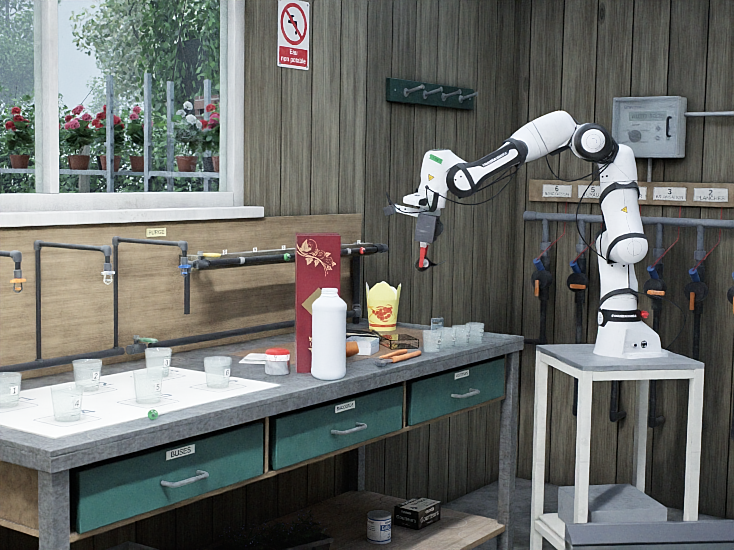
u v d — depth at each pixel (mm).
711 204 4167
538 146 3264
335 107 3604
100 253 2807
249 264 3097
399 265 3975
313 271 2762
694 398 3211
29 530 2066
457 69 4219
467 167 3224
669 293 4301
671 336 4308
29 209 2670
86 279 2775
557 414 4618
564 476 4618
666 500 4363
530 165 4617
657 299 4198
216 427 2282
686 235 4247
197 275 3099
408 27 3921
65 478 1980
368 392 2944
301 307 2768
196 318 3107
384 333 3480
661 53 4258
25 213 2597
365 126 3747
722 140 4143
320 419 2607
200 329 3124
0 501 2120
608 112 4400
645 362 3202
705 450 4258
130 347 2845
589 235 4482
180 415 2284
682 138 4189
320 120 3544
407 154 3969
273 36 3330
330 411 2638
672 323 4302
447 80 4159
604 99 4407
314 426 2590
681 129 4173
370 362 2953
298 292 2763
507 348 3311
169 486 2177
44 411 2281
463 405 3159
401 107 3918
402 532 3333
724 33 4113
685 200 4221
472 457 4510
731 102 4114
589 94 4443
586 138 3196
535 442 3508
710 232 4192
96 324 2811
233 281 3224
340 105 3625
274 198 3383
